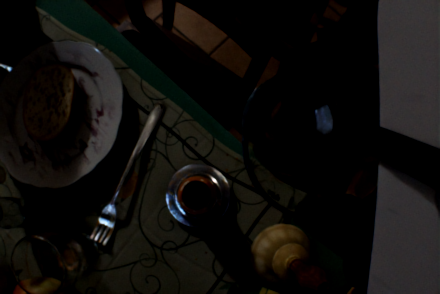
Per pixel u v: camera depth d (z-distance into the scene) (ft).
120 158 1.345
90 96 1.372
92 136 1.336
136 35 2.470
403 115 0.187
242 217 1.315
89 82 1.384
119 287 1.239
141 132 1.352
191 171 1.338
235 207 1.322
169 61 2.414
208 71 2.447
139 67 1.427
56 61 1.378
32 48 1.433
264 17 2.515
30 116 1.269
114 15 4.160
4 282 1.112
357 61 0.365
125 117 1.379
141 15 2.501
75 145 1.328
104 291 1.232
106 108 1.338
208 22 4.170
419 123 0.173
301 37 2.533
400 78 0.187
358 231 0.348
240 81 2.440
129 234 1.285
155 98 1.398
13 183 1.303
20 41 1.439
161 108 1.379
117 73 1.346
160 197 1.320
